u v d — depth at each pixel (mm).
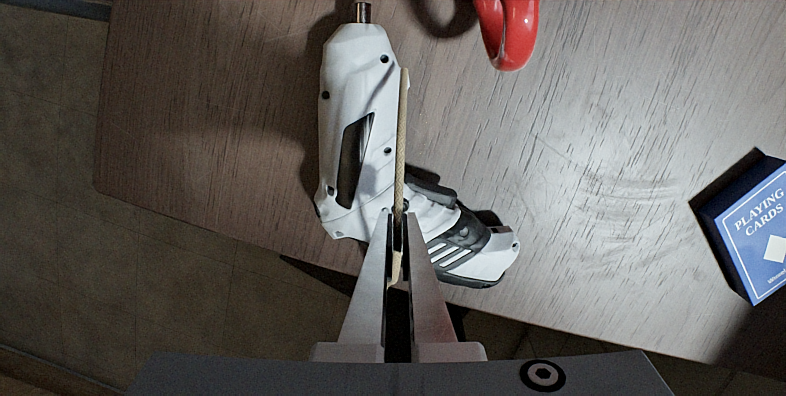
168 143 261
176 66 245
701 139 248
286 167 264
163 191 272
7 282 1199
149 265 1147
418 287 124
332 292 1147
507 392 66
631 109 244
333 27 237
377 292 121
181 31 238
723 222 244
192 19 236
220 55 243
